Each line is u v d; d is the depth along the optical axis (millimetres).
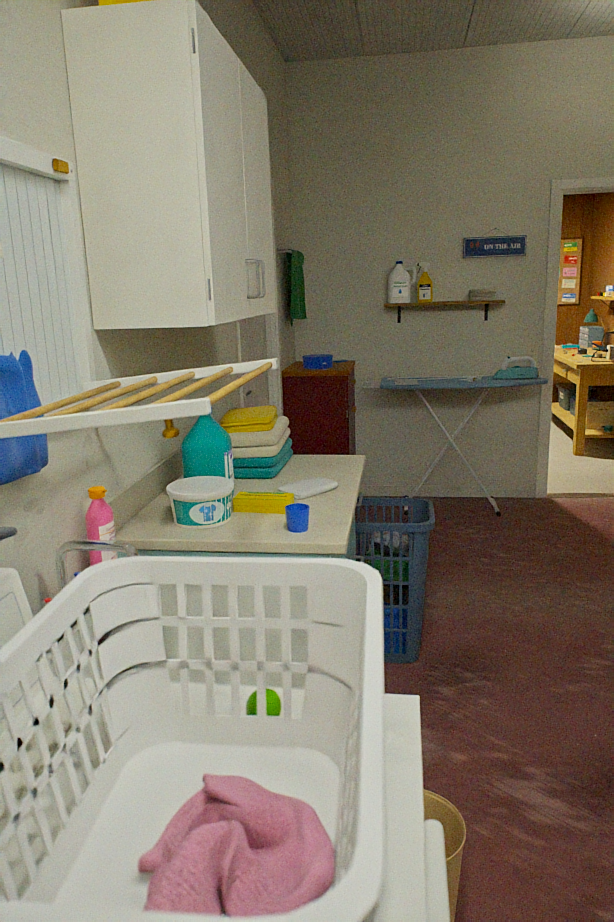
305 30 3890
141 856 699
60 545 1534
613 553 3840
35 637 716
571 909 1684
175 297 1644
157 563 891
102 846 748
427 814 1695
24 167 1348
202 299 1636
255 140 2093
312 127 4505
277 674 1709
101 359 1740
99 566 879
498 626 3074
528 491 4867
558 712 2450
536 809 2005
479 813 1998
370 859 416
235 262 1846
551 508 4628
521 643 2923
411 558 2649
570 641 2926
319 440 4349
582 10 3742
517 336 4634
